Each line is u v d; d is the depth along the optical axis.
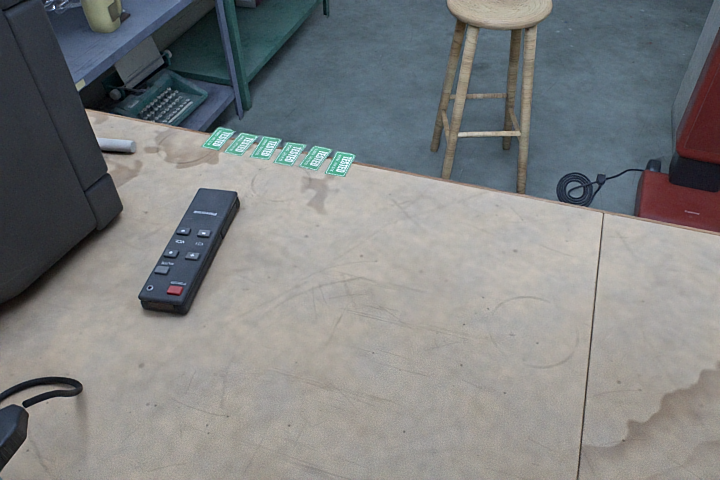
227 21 2.195
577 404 0.494
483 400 0.498
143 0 1.885
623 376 0.512
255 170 0.721
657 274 0.591
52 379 0.514
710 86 1.659
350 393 0.505
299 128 2.355
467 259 0.611
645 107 2.407
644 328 0.546
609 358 0.524
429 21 2.982
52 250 0.581
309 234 0.641
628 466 0.457
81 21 1.789
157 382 0.517
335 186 0.697
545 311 0.562
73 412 0.499
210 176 0.714
